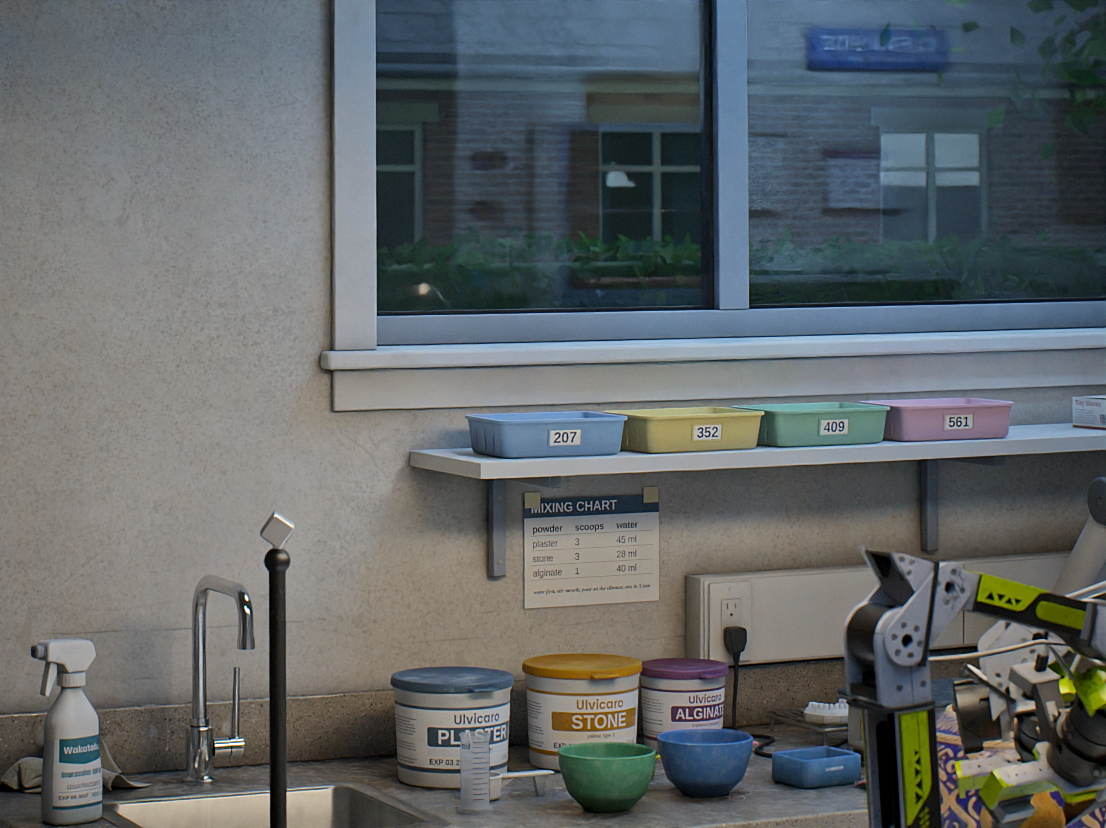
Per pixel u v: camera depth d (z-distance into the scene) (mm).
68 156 4119
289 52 4248
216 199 4196
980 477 4644
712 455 4196
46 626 4072
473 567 4314
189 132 4186
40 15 4114
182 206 4177
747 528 4485
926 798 2702
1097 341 4696
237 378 4194
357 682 4238
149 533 4134
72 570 4090
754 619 4431
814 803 3849
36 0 4113
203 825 3919
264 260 4218
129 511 4125
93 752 3761
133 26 4163
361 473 4257
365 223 4263
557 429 4136
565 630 4364
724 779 3881
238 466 4188
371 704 4223
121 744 4083
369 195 4267
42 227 4100
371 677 4247
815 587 4472
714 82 4643
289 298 4229
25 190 4093
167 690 4132
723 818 3761
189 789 3976
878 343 4544
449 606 4297
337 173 4251
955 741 3410
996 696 2946
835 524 4542
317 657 4218
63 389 4099
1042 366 4683
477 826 3726
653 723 4226
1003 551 4654
